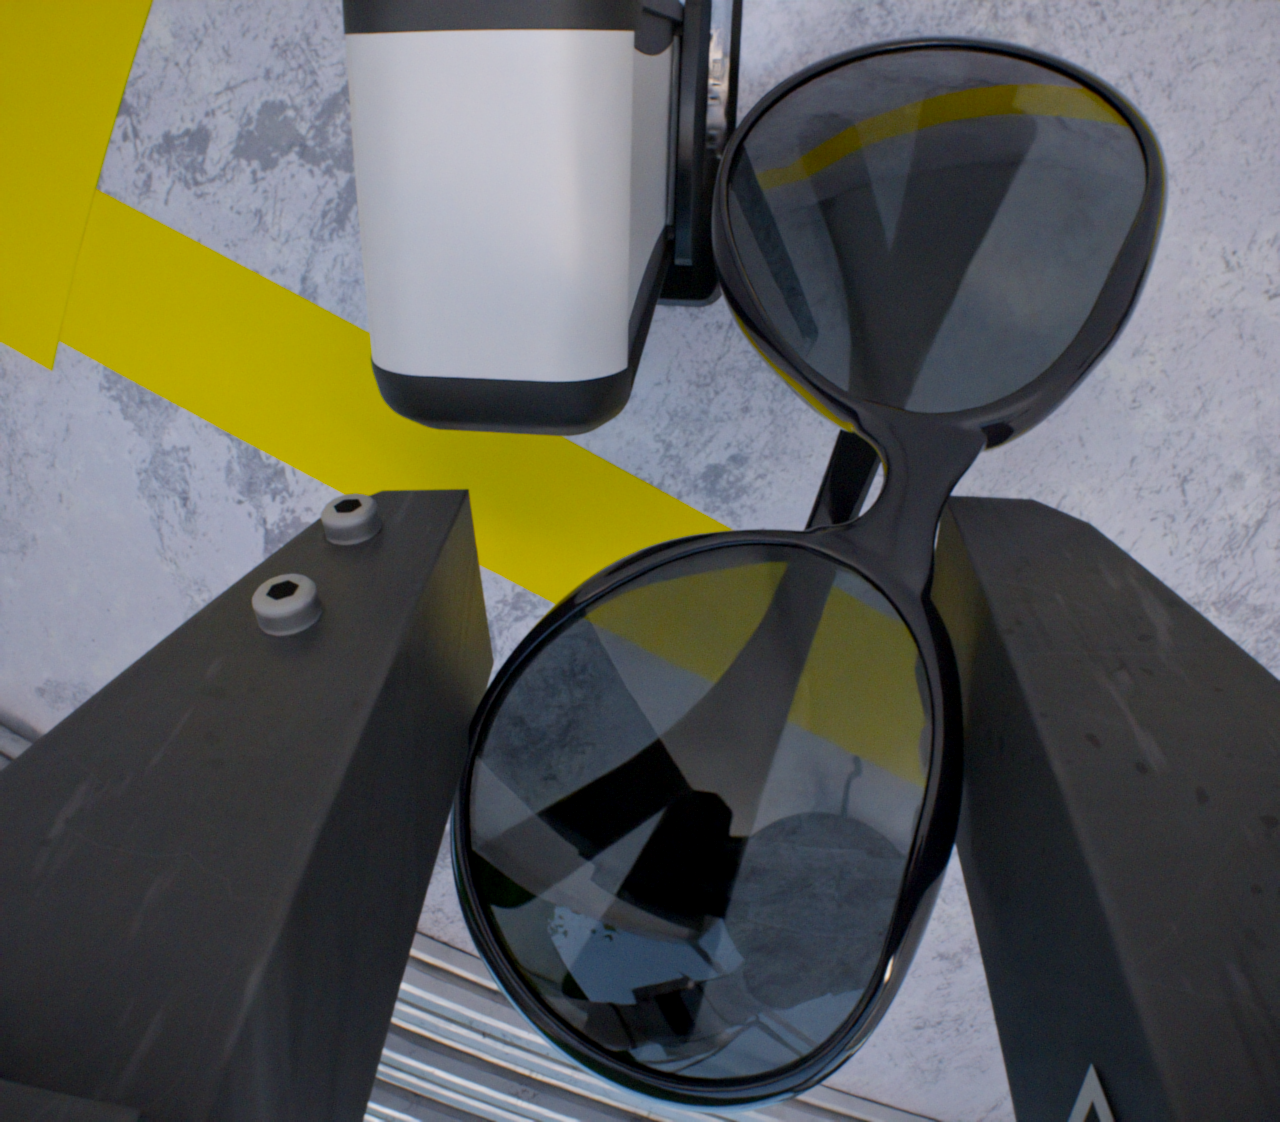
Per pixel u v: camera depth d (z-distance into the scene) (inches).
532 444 7.27
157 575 8.33
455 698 3.78
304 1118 2.17
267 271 6.73
